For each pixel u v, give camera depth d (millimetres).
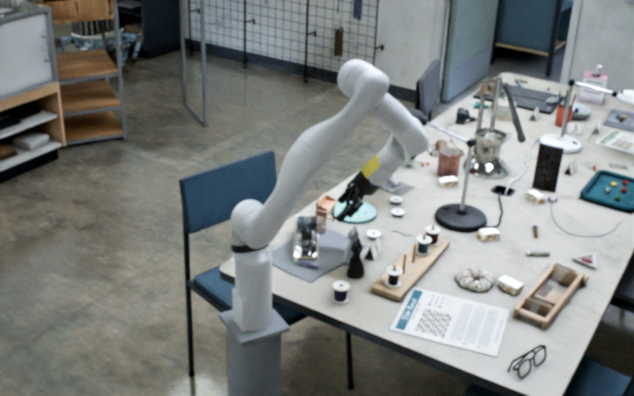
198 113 5275
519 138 2680
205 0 6374
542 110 3381
